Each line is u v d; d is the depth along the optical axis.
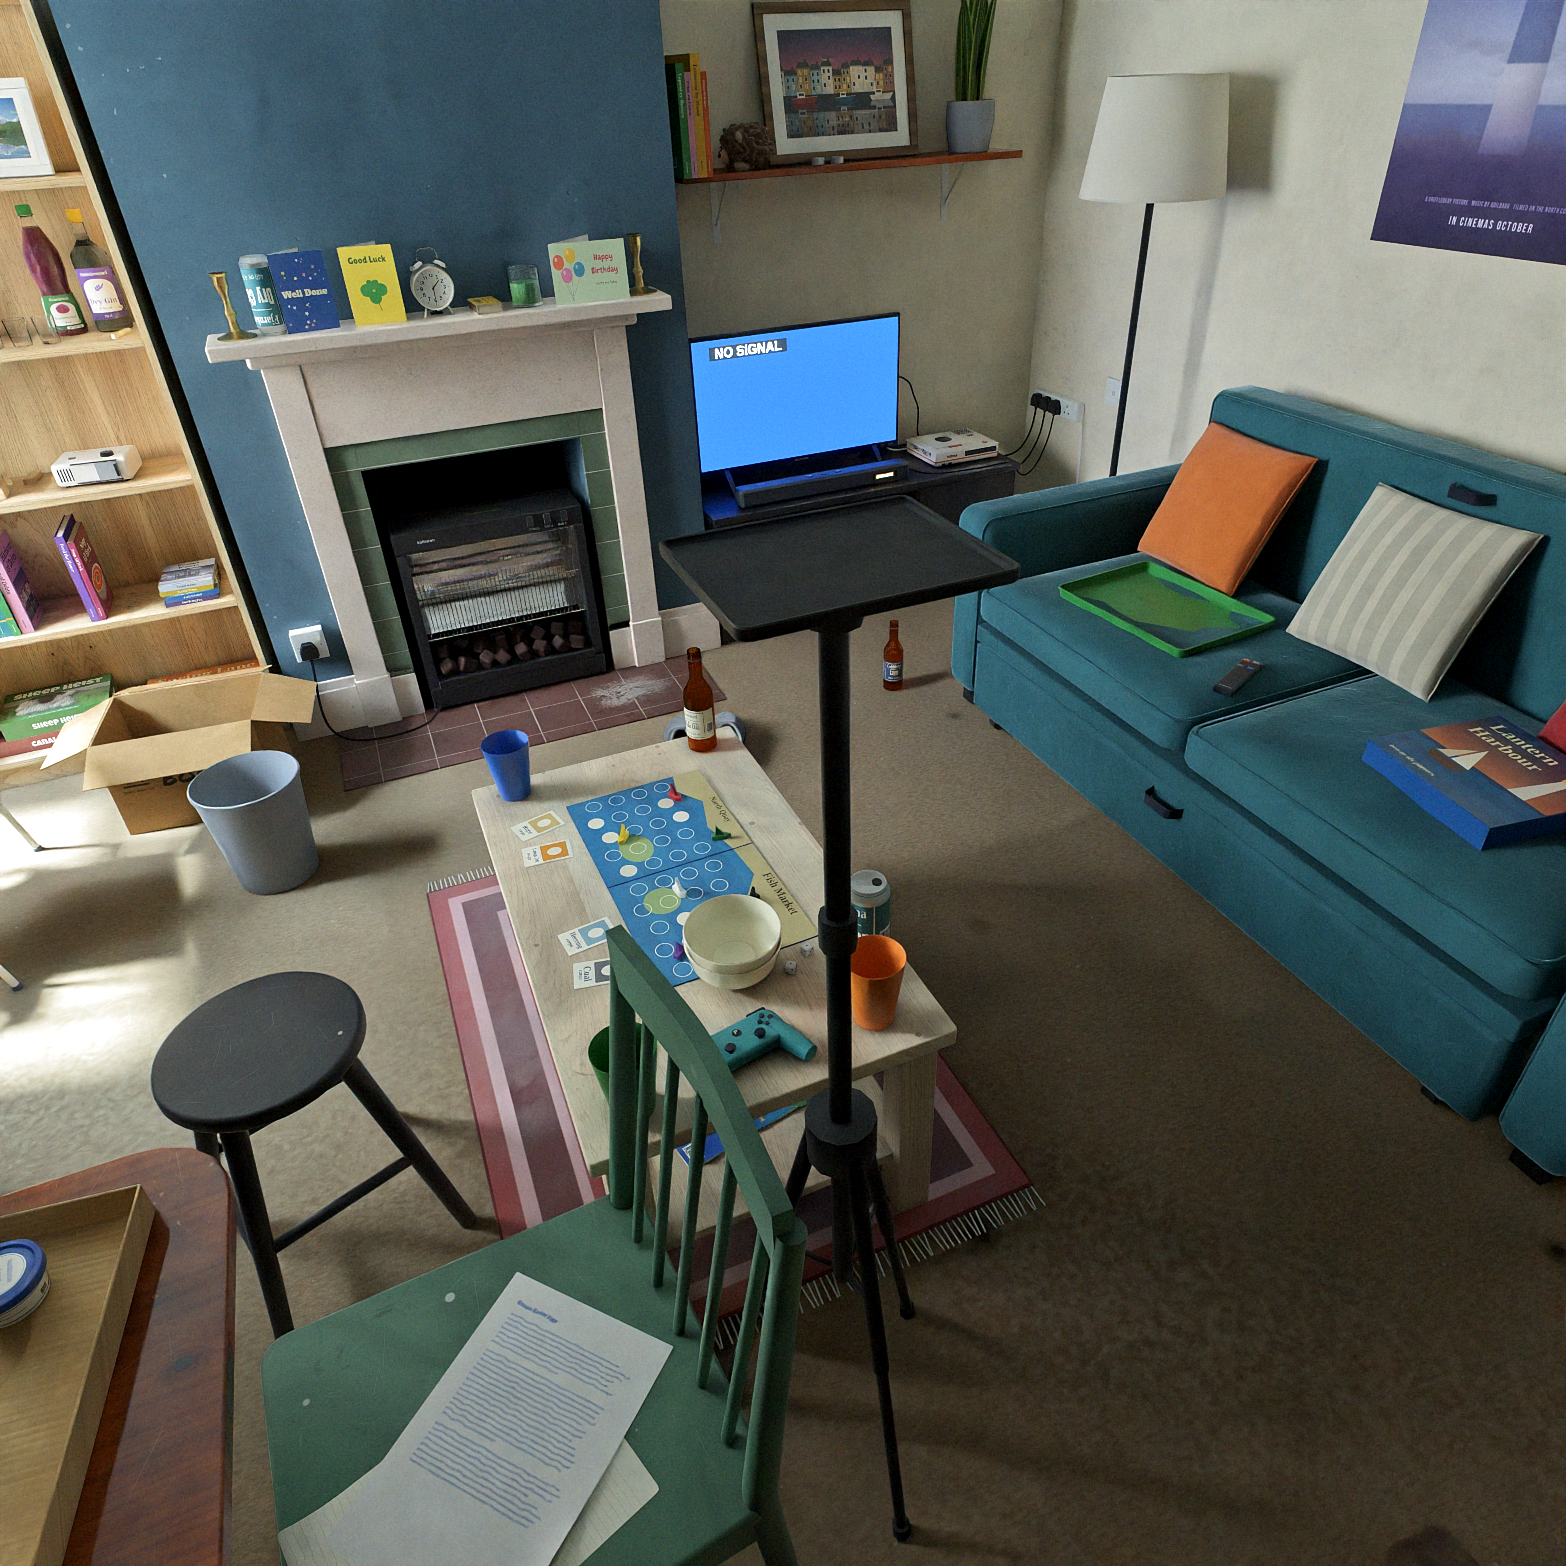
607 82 2.585
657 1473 1.032
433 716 3.166
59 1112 2.000
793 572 0.767
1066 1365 1.542
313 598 2.931
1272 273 2.819
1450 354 2.428
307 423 2.678
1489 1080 1.744
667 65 2.754
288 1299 1.672
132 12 2.190
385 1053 2.091
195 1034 1.548
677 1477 1.028
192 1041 1.537
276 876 2.489
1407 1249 1.670
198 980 2.284
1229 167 2.861
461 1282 1.204
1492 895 1.716
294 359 2.556
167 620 3.128
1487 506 2.197
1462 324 2.386
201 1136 1.641
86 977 2.305
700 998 1.586
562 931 1.722
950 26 3.186
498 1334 1.152
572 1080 1.465
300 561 2.868
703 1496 1.014
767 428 3.413
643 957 1.029
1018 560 2.866
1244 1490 1.400
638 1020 1.553
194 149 2.341
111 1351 0.855
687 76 2.727
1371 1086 1.934
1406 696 2.232
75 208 2.505
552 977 1.635
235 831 2.383
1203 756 2.169
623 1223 1.258
